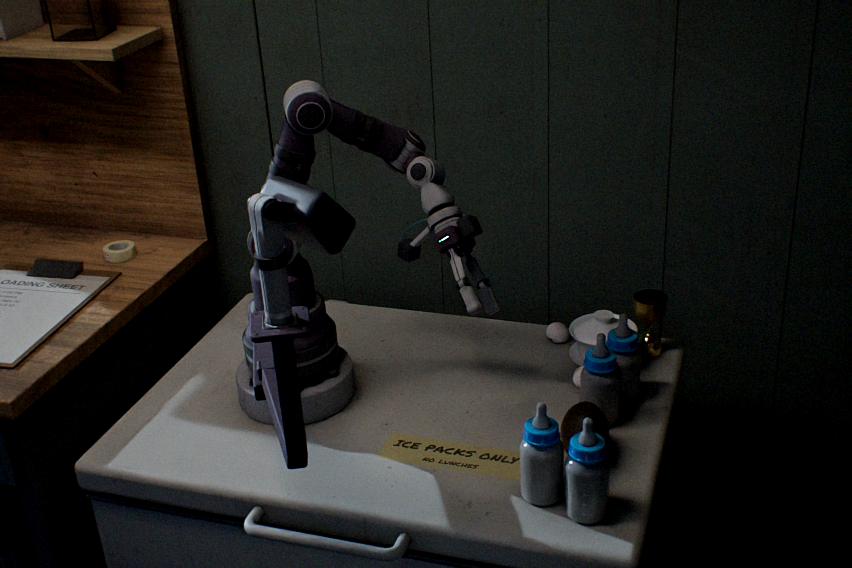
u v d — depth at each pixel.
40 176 1.986
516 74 1.634
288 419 1.154
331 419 1.486
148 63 1.799
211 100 1.828
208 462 1.409
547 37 1.591
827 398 1.715
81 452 1.916
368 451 1.413
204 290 2.023
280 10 1.711
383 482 1.351
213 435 1.466
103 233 1.977
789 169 1.566
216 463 1.406
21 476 1.544
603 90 1.602
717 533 1.902
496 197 1.740
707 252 1.667
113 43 1.665
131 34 1.716
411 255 1.421
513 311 1.828
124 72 1.823
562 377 1.554
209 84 1.815
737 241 1.643
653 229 1.676
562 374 1.561
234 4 1.732
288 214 1.057
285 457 1.188
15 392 1.481
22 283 1.788
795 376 1.715
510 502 1.301
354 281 1.904
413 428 1.456
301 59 1.739
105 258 1.865
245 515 1.361
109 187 1.946
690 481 1.870
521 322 1.713
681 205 1.645
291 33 1.723
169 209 1.925
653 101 1.586
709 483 1.859
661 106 1.584
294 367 1.126
